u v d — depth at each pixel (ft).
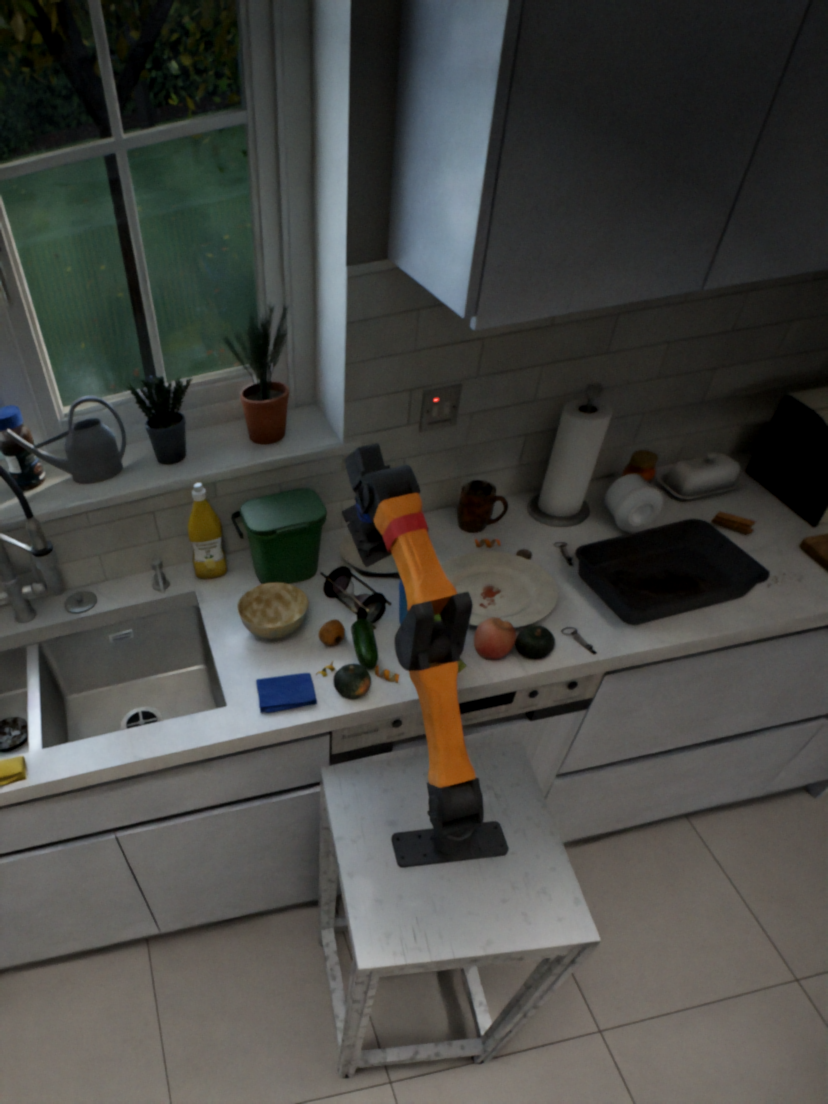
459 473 4.956
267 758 4.468
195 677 5.582
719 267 3.046
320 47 3.260
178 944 6.727
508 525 4.962
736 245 2.973
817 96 2.531
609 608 4.332
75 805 4.527
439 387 4.388
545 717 4.607
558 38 2.302
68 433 4.566
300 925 6.651
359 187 3.424
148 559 5.158
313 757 4.543
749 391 4.708
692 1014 5.620
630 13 2.265
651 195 2.764
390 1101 5.630
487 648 4.087
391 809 4.042
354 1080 5.770
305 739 4.380
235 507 4.912
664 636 4.130
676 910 6.151
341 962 6.380
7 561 4.701
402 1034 5.925
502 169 2.623
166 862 5.335
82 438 4.538
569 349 4.288
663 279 3.062
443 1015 5.961
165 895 5.778
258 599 4.661
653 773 5.516
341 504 5.031
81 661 5.392
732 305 4.177
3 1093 6.137
